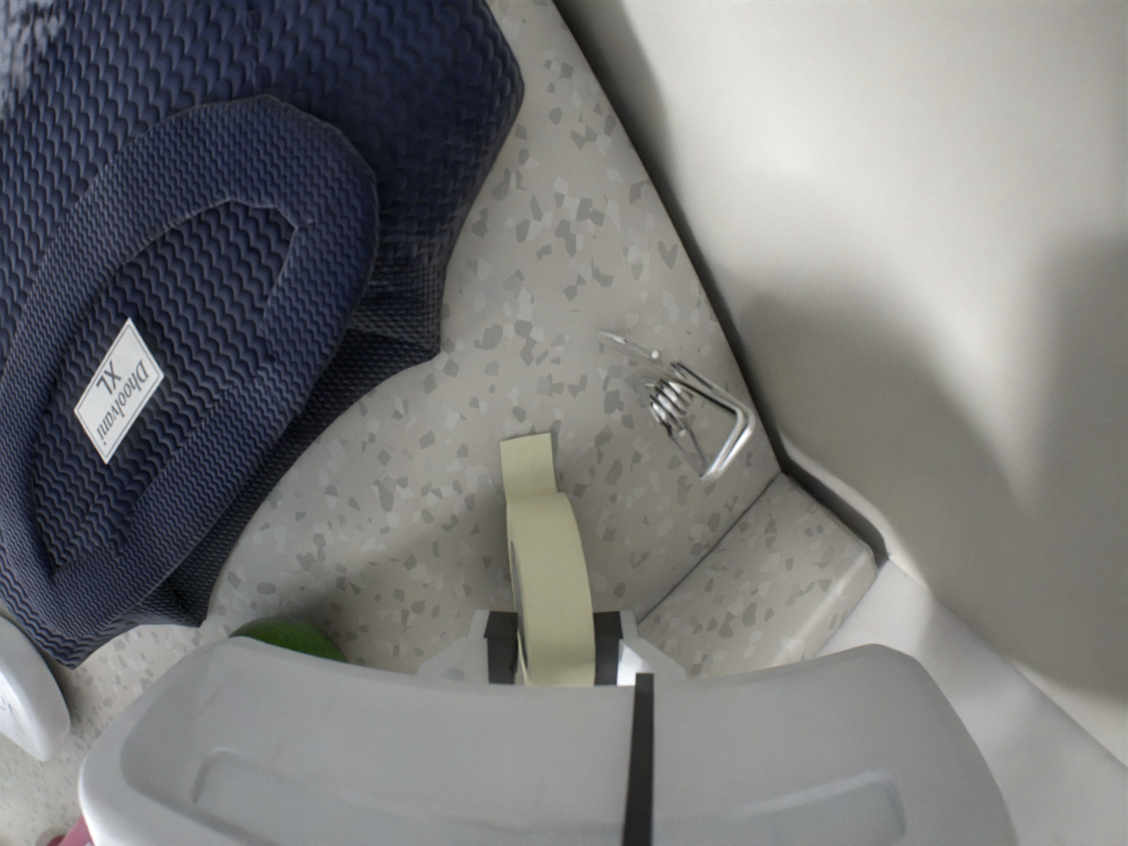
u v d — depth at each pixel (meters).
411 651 0.182
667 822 0.069
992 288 0.058
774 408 0.184
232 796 0.074
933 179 0.063
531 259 0.171
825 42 0.073
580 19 0.167
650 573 0.188
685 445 0.184
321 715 0.097
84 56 0.108
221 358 0.123
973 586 0.088
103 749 0.065
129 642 0.172
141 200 0.111
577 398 0.177
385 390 0.171
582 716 0.097
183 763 0.075
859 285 0.097
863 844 0.051
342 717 0.097
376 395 0.171
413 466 0.174
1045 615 0.060
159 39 0.109
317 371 0.123
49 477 0.116
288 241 0.119
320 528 0.174
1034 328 0.051
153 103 0.112
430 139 0.128
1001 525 0.071
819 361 0.131
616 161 0.170
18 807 0.177
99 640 0.143
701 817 0.068
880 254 0.085
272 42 0.113
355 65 0.116
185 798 0.068
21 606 0.120
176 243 0.118
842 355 0.117
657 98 0.148
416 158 0.127
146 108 0.112
